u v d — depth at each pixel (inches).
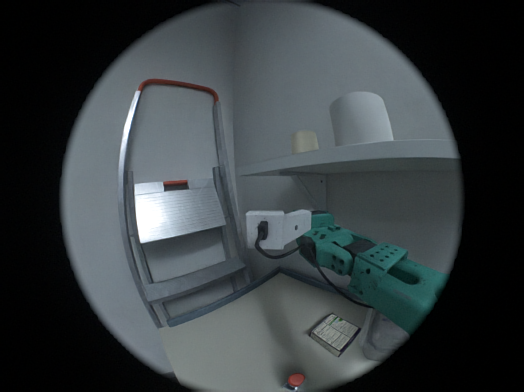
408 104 6.14
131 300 12.41
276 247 4.99
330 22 7.29
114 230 12.48
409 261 2.52
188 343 6.60
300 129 15.78
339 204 13.62
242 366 5.18
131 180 13.40
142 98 13.45
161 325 11.13
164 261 17.88
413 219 7.77
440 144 1.99
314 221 6.65
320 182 14.84
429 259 5.97
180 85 17.16
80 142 7.12
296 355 5.96
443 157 2.00
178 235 15.96
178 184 19.13
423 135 5.92
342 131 7.44
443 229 5.06
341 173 13.05
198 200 19.78
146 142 15.59
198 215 18.85
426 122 5.26
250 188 24.27
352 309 9.27
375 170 9.60
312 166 7.24
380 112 5.52
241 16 19.24
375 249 3.43
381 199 10.23
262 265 24.50
